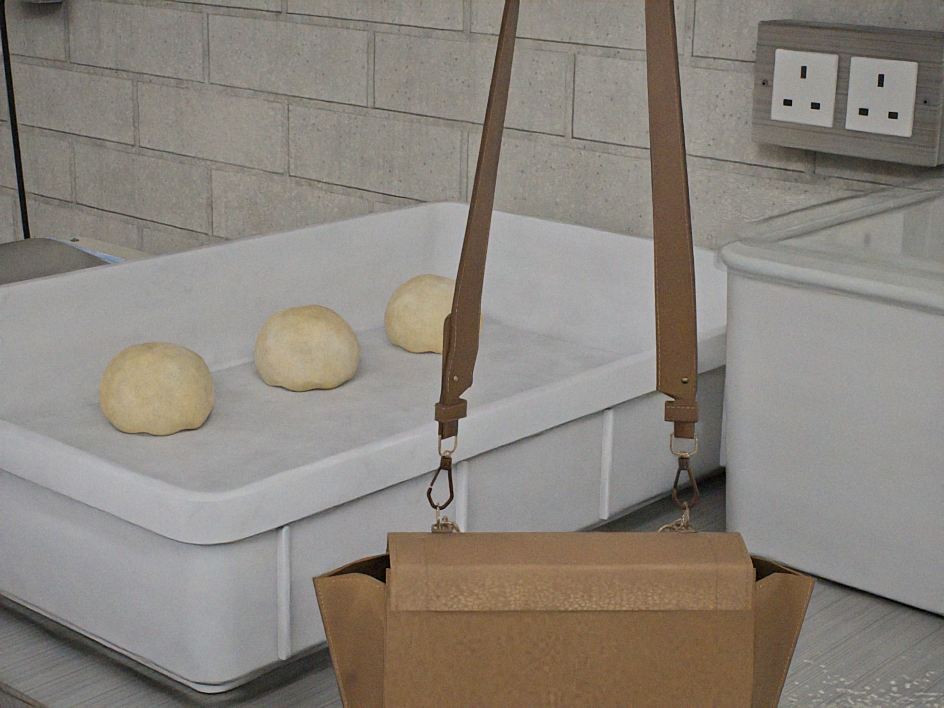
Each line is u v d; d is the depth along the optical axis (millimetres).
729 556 701
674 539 714
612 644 699
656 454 1028
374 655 702
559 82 1405
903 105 1165
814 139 1219
